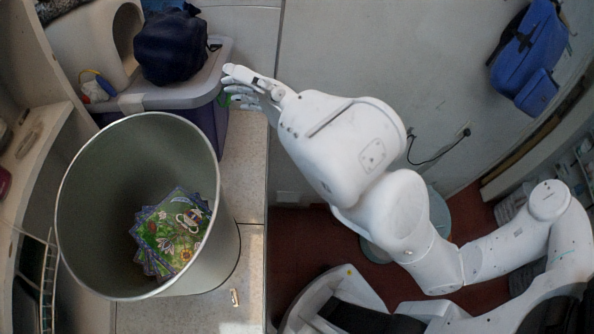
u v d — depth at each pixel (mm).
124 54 391
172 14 282
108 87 275
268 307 1157
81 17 174
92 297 320
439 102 642
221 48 416
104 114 344
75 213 213
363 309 590
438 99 631
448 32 406
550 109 506
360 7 399
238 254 460
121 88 320
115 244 306
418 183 181
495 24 325
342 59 537
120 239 331
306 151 176
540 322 71
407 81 582
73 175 214
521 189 1315
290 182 1178
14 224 121
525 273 1068
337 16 426
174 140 324
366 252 1352
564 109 808
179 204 398
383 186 178
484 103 607
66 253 156
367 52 510
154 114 271
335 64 553
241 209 528
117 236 323
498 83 398
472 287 1254
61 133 313
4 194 125
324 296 972
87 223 238
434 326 289
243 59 537
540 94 279
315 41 492
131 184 359
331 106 204
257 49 512
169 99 320
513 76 341
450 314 272
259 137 652
